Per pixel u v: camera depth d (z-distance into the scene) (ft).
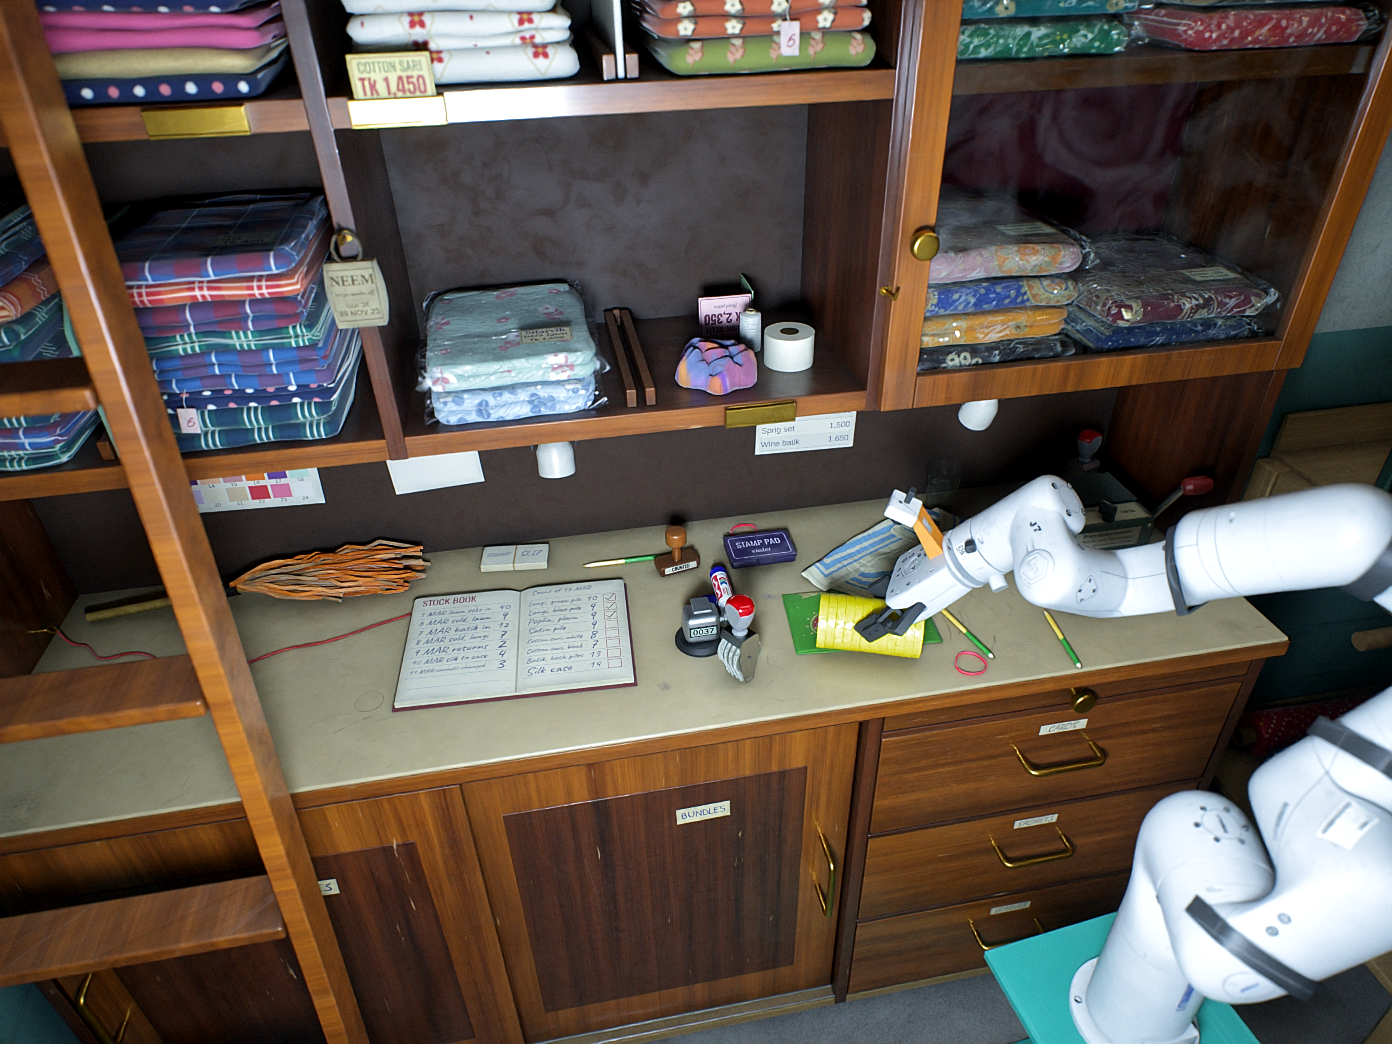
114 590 4.447
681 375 3.530
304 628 4.182
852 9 2.806
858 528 4.771
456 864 3.928
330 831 3.674
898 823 4.329
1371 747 2.250
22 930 2.913
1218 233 4.043
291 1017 4.308
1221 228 4.021
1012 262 3.381
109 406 2.147
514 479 4.518
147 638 4.145
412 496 4.465
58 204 1.951
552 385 3.349
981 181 4.109
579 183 3.801
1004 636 4.044
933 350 3.551
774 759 4.023
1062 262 3.396
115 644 4.115
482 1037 4.715
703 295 4.172
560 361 3.288
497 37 2.706
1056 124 4.029
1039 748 4.210
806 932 4.841
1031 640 4.018
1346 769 2.292
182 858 3.604
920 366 3.520
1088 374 3.583
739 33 2.785
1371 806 2.241
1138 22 2.978
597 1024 4.961
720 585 4.259
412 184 3.684
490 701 3.765
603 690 3.810
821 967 5.065
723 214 3.984
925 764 4.120
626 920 4.476
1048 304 3.487
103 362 2.103
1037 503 3.171
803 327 3.703
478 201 3.767
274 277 2.952
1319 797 2.292
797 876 4.538
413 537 4.594
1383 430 5.345
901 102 2.938
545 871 4.152
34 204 1.944
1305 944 2.215
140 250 2.957
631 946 4.606
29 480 3.098
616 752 3.599
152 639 4.139
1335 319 4.947
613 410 3.413
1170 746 4.393
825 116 3.600
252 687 2.702
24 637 3.944
